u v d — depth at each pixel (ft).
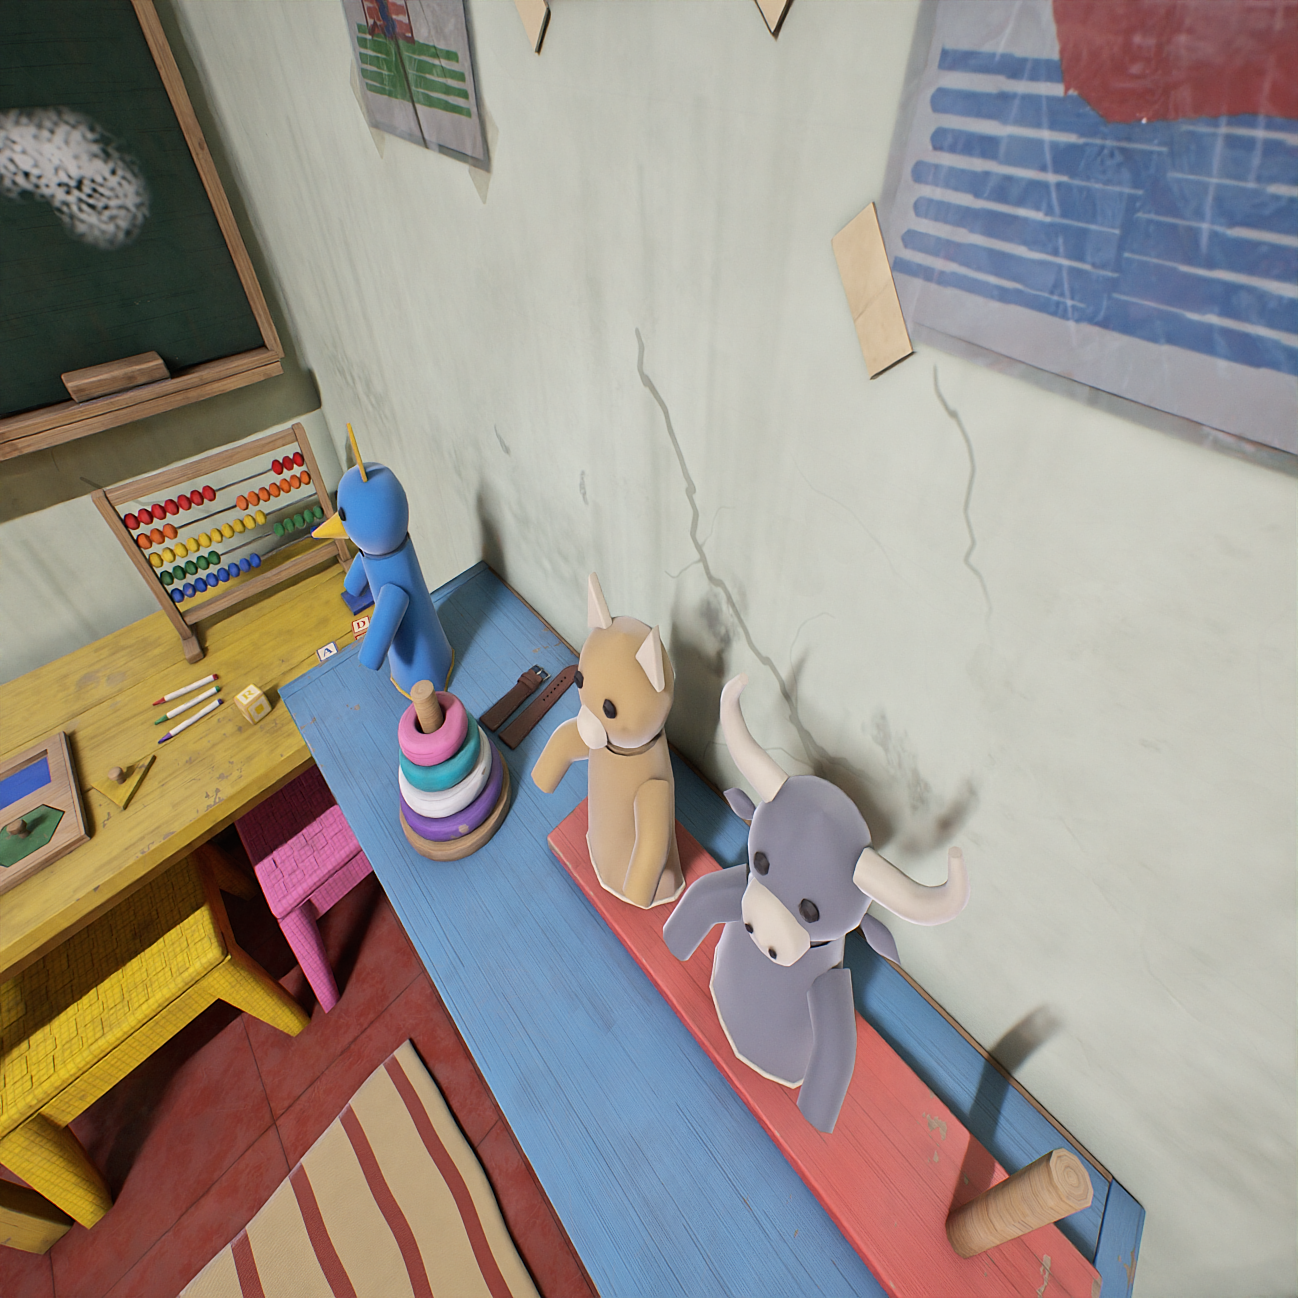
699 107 0.971
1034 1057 1.272
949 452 0.892
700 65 0.941
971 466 0.876
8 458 2.627
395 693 2.091
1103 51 0.607
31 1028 2.778
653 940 1.489
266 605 3.448
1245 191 0.575
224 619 3.369
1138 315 0.664
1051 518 0.821
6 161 2.458
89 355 2.846
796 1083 1.277
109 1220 3.023
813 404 1.039
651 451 1.431
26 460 2.865
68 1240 2.979
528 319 1.597
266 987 3.276
